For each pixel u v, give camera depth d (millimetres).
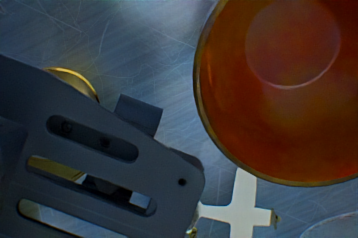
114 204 169
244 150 247
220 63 263
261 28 266
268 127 272
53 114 165
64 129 183
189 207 168
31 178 167
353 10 258
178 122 297
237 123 262
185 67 284
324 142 263
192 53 281
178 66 284
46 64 281
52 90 165
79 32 275
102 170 167
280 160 253
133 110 206
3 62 164
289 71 275
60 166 296
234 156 232
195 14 273
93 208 168
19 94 165
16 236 169
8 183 165
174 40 278
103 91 288
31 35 275
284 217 325
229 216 305
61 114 165
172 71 285
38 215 319
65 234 169
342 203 322
